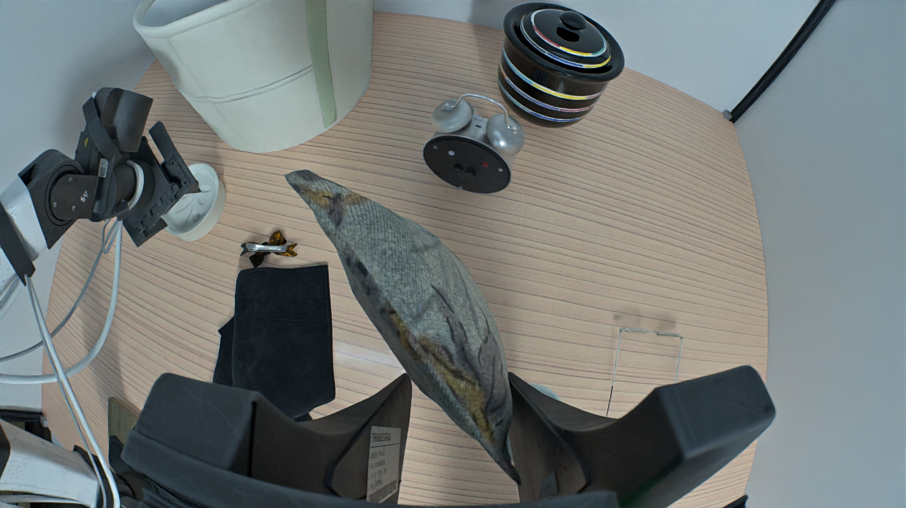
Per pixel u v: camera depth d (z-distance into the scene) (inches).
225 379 14.42
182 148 19.36
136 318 15.23
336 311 17.00
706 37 19.46
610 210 20.40
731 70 21.10
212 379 14.96
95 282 15.33
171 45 9.78
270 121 16.82
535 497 3.31
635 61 24.74
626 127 23.01
